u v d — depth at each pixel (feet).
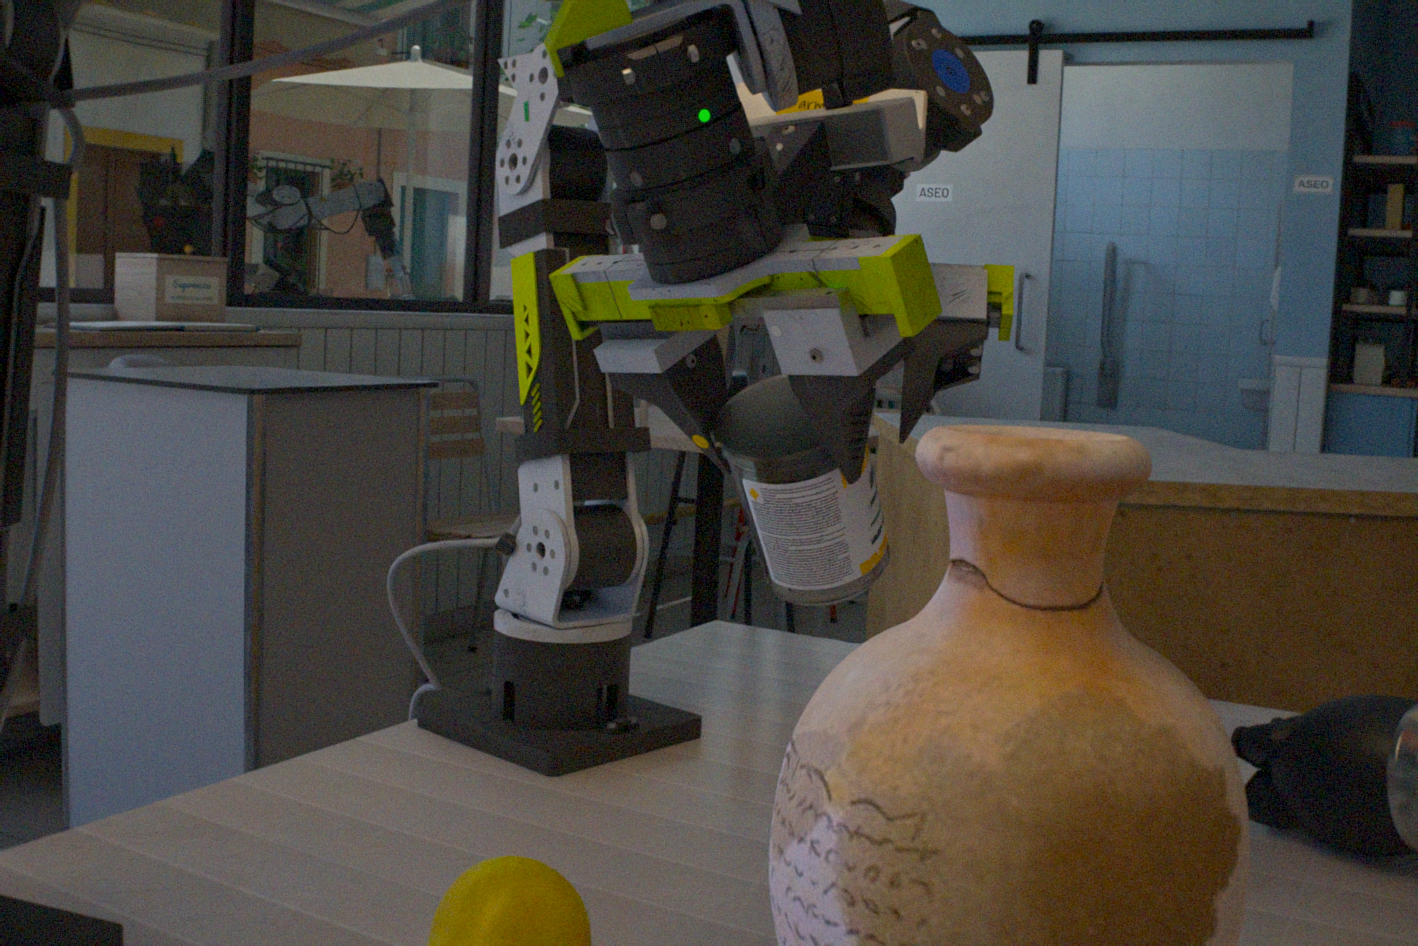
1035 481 1.521
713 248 1.826
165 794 7.101
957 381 2.317
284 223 13.516
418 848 2.538
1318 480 5.579
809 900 1.547
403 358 13.144
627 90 1.732
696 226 1.797
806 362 1.826
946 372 2.328
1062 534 1.565
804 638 4.381
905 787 1.473
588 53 1.751
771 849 1.665
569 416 3.109
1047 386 25.279
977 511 1.590
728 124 1.793
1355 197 19.613
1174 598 5.371
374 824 2.640
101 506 7.182
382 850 2.517
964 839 1.432
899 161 1.984
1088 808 1.423
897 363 1.842
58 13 1.850
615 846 2.605
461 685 12.387
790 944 1.599
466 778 2.933
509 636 3.156
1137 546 5.350
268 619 6.845
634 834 2.671
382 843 2.550
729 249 1.830
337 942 2.137
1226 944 1.508
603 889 2.405
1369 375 17.946
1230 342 24.301
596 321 2.129
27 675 9.207
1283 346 17.944
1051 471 1.515
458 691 12.190
